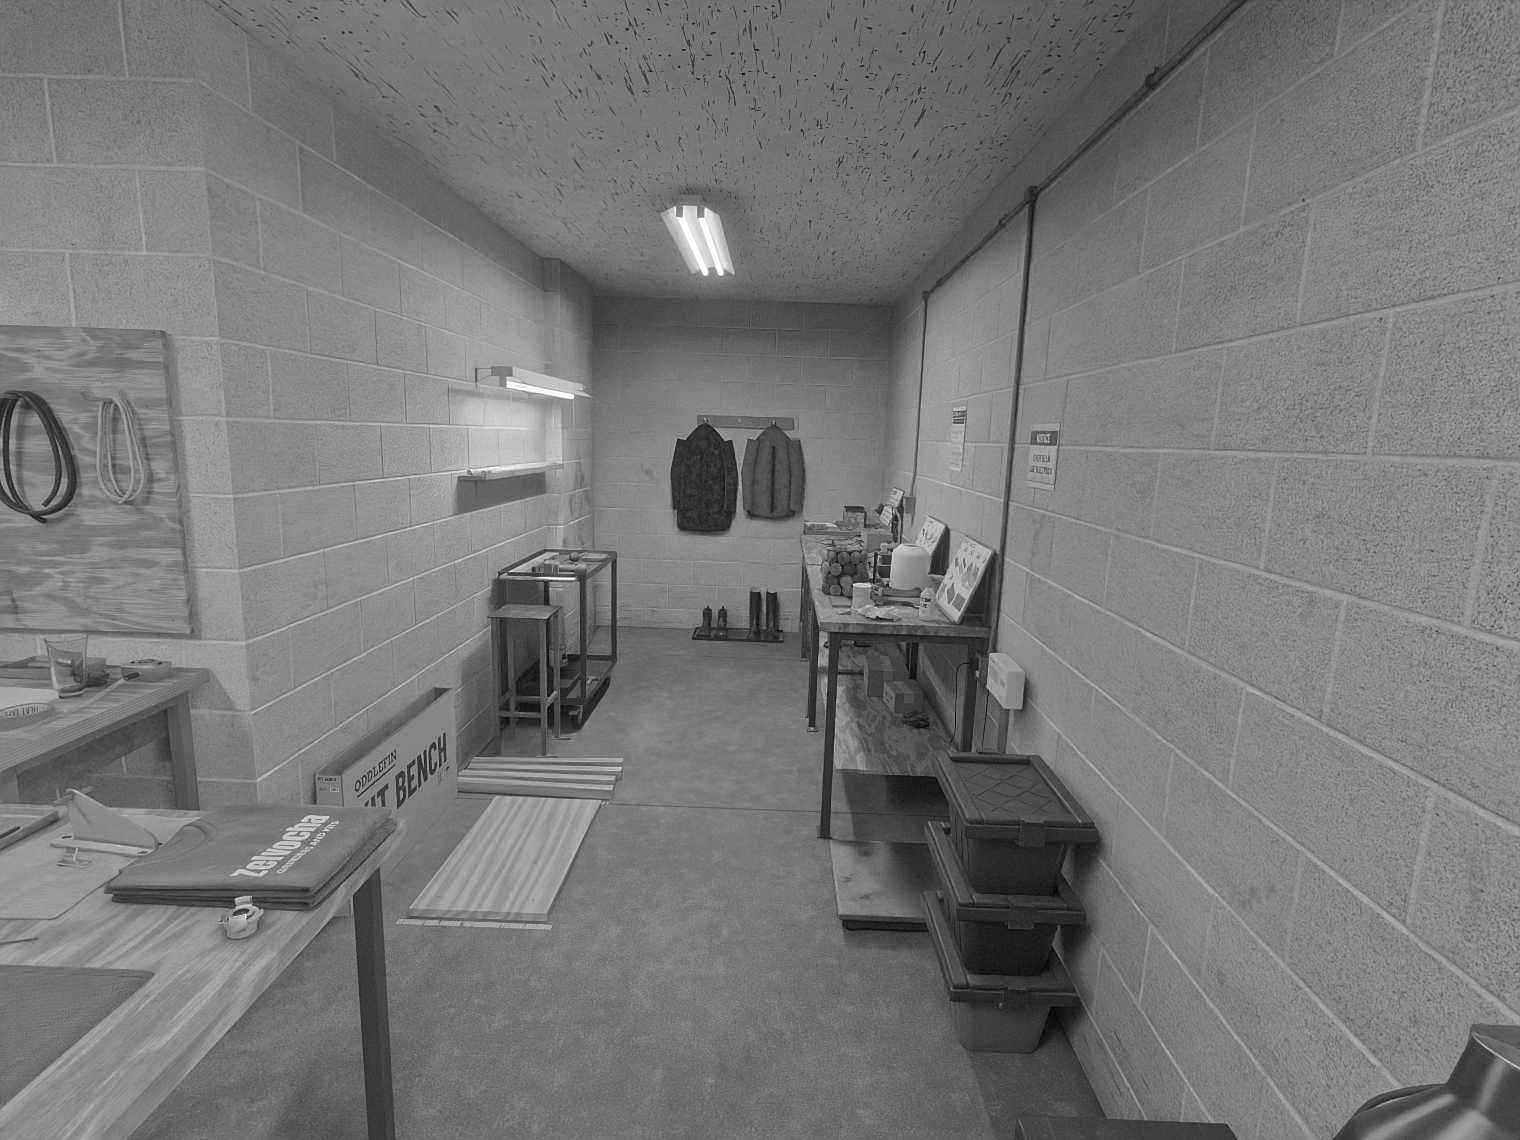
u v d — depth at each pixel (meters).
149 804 2.238
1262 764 1.327
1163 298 1.729
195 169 1.944
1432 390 1.008
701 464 6.046
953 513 3.684
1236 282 1.452
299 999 2.159
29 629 2.153
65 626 2.120
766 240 4.100
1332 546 1.179
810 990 2.261
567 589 5.146
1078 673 2.135
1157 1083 1.636
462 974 2.279
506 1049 2.010
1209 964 1.462
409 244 3.017
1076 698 2.136
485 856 2.857
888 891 2.634
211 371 2.026
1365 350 1.126
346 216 2.577
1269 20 1.380
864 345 5.994
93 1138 0.833
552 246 4.397
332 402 2.534
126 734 1.977
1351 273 1.160
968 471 3.424
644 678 5.068
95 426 2.025
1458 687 0.955
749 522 6.242
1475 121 0.960
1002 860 1.938
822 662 4.511
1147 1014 1.689
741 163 2.950
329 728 2.581
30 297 2.000
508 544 4.264
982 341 3.263
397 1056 1.976
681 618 6.386
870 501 6.199
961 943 2.057
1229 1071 1.389
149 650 2.158
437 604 3.383
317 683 2.504
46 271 1.989
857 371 6.028
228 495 2.084
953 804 2.000
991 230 3.183
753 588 6.286
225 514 2.090
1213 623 1.488
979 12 1.860
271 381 2.227
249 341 2.128
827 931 2.534
